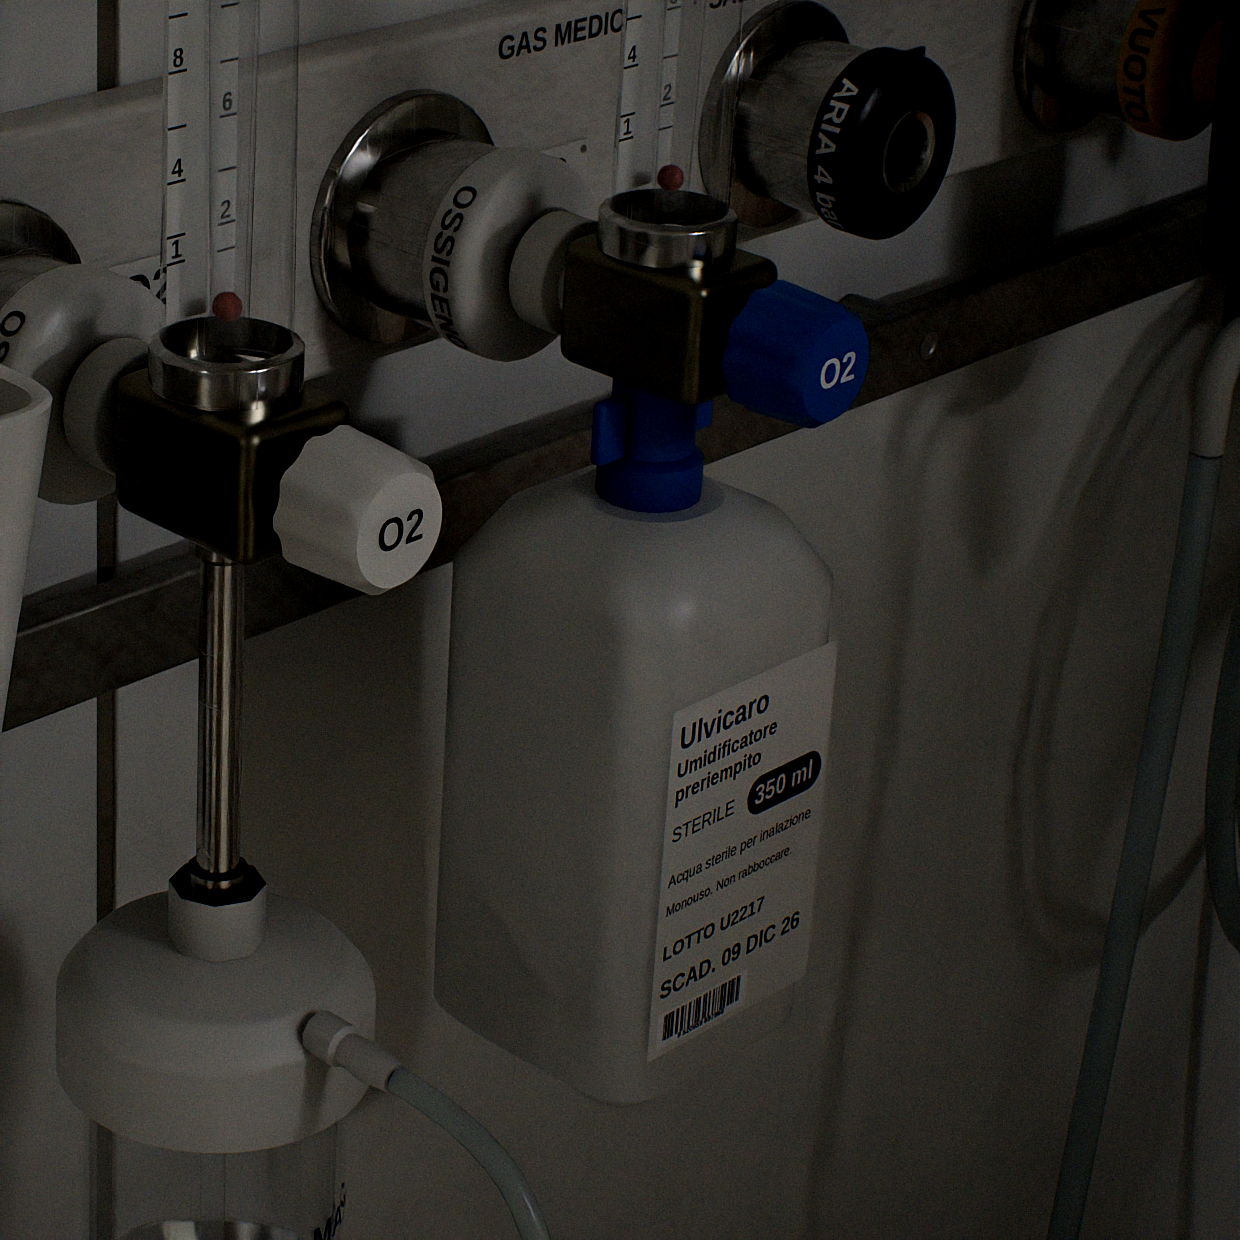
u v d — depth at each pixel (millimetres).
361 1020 714
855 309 992
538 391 910
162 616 785
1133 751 1219
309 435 658
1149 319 1131
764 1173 1124
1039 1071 1244
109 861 848
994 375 1073
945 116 895
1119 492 1153
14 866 822
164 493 671
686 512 773
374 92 805
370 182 803
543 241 776
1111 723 1200
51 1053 852
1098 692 1186
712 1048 808
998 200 1043
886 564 1061
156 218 766
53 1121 861
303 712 881
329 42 804
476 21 826
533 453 865
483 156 789
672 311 742
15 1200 860
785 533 778
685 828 769
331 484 638
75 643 767
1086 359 1110
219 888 710
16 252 719
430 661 913
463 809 806
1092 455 1132
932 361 986
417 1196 986
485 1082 992
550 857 786
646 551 760
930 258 1026
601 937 780
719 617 757
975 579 1103
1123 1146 1314
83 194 748
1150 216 1063
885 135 878
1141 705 1212
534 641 771
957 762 1131
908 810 1118
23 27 742
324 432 661
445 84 822
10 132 729
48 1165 865
